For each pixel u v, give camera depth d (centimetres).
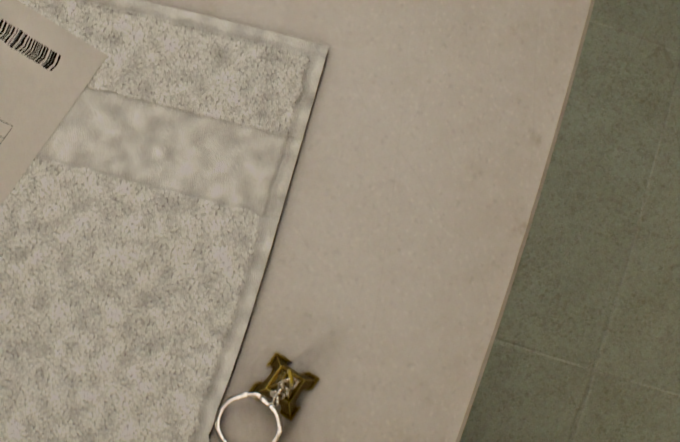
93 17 65.6
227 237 61.6
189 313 60.4
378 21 65.7
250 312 60.3
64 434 58.4
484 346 59.9
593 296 144.8
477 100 64.2
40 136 63.4
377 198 62.6
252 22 65.8
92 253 61.4
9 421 58.6
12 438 58.4
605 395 140.6
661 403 140.0
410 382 59.4
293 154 63.0
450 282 61.0
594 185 149.5
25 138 63.4
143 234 61.7
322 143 63.6
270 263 61.6
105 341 60.0
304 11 66.0
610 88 153.6
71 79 64.4
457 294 60.8
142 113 63.8
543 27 65.5
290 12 66.0
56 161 63.0
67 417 58.7
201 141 63.3
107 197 62.4
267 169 62.8
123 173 62.8
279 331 60.4
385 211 62.3
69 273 61.1
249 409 59.1
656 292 144.7
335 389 59.4
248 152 63.1
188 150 63.1
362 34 65.5
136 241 61.6
